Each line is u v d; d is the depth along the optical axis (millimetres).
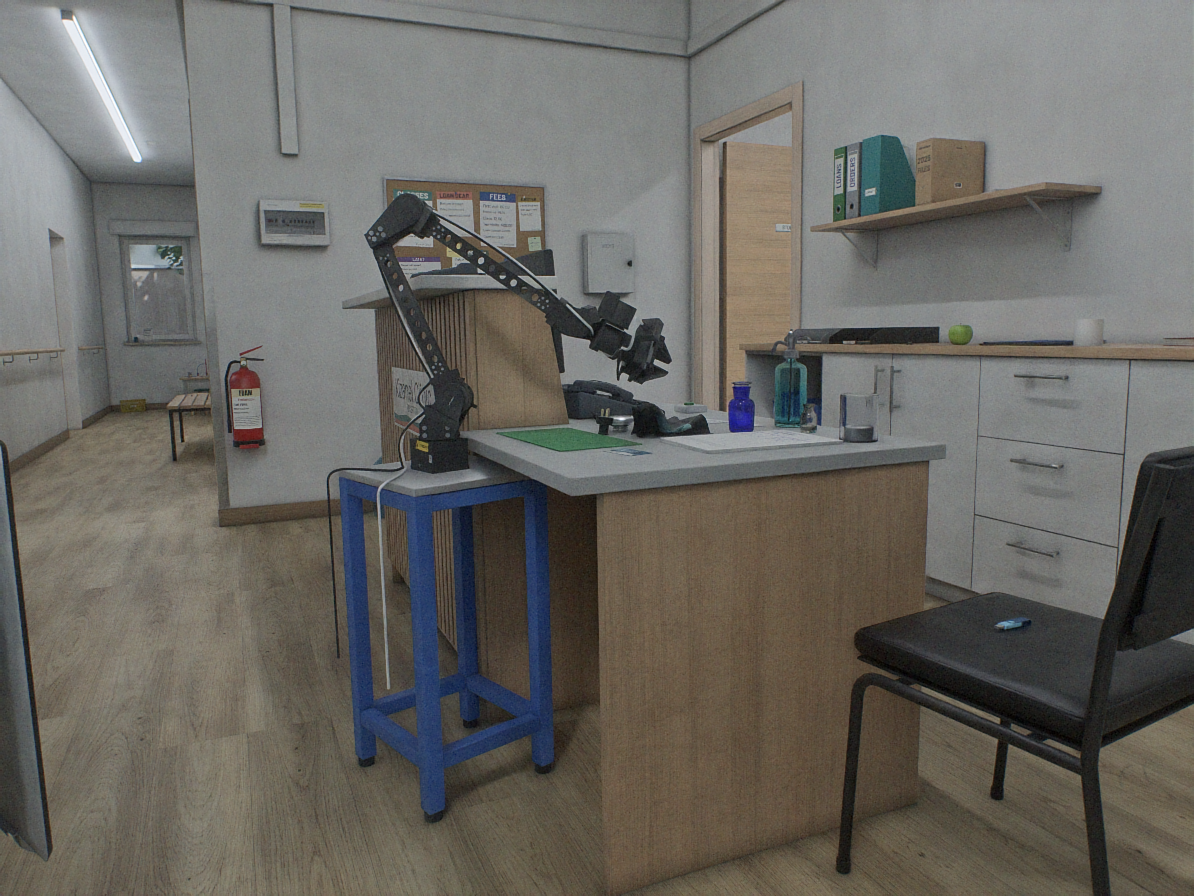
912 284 3603
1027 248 3074
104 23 5711
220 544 3999
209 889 1484
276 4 4177
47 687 2368
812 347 3494
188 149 9567
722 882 1481
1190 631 2172
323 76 4338
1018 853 1543
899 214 3280
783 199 5342
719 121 4862
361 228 4497
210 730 2093
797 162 4238
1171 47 2558
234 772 1887
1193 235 2540
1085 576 2438
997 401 2680
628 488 1360
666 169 5167
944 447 1622
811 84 4115
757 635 1508
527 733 1815
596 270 4969
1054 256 2976
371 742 1902
